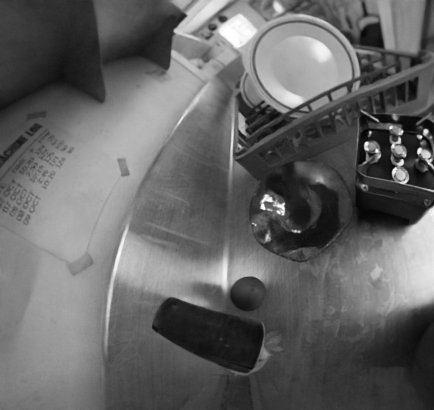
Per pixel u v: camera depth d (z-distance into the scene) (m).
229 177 0.441
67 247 0.130
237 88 0.910
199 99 0.503
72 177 0.161
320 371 0.087
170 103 0.431
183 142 0.343
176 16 0.256
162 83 0.432
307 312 0.155
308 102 0.214
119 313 0.127
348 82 0.150
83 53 0.095
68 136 0.156
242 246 0.298
